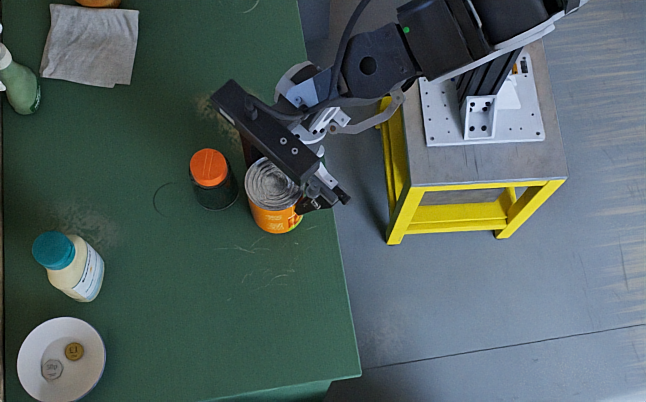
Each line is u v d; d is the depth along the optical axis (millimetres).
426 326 1790
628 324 1808
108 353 917
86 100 1037
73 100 1037
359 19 2089
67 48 1061
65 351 905
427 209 1737
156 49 1070
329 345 929
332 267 965
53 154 1007
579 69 2056
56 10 1059
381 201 1899
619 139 1984
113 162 1006
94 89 1044
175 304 941
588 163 1956
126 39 1068
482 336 1786
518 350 1777
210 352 921
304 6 1891
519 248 1867
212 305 942
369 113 1986
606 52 2078
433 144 1436
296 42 1082
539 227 1889
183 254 964
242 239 974
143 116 1032
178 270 956
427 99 1467
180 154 1014
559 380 1755
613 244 1879
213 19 1091
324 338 932
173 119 1032
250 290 950
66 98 1038
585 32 2099
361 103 749
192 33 1081
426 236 1870
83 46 1062
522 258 1858
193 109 1038
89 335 907
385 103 1805
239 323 935
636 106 2021
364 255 1847
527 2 638
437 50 665
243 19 1093
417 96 1480
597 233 1888
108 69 1051
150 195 991
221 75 1059
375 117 749
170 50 1070
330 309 945
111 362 913
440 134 1441
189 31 1082
